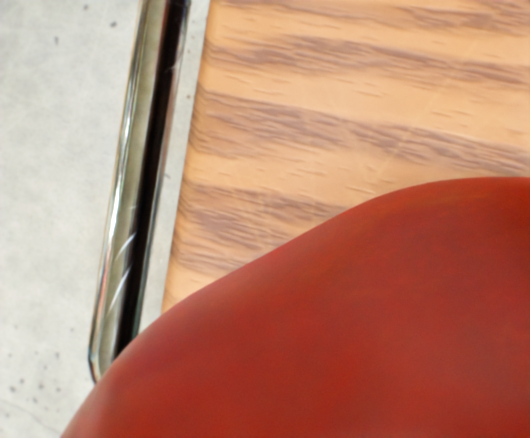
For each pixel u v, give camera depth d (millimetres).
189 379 88
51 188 1341
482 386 77
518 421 75
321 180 260
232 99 265
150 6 374
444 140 250
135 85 378
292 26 259
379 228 90
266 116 263
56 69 1323
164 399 88
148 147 381
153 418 87
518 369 77
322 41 257
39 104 1335
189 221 271
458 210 90
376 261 86
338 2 255
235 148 266
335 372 80
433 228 88
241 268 101
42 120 1336
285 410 81
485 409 76
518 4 242
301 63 259
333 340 82
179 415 86
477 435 75
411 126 252
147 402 89
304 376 82
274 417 81
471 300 81
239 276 97
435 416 76
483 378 77
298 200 262
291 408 81
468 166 249
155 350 94
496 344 79
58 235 1344
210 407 84
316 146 260
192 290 273
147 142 380
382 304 83
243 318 90
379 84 254
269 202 264
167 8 373
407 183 254
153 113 379
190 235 272
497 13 244
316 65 258
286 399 81
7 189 1360
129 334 392
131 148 381
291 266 92
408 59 251
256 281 93
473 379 77
